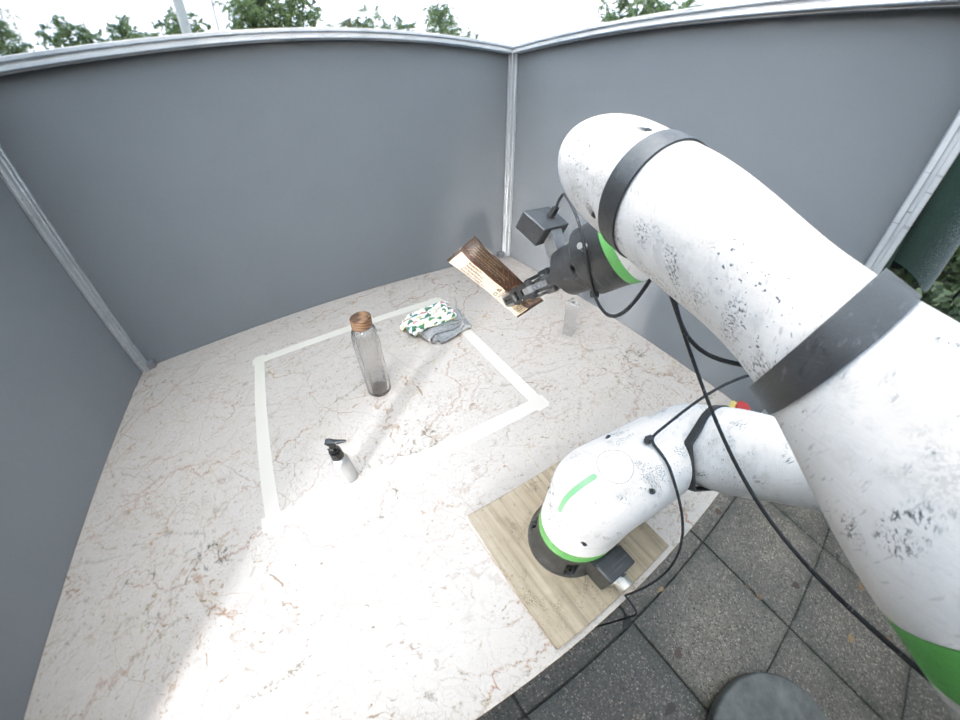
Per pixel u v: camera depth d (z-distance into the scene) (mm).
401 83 851
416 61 827
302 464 624
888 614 79
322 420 725
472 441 696
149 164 591
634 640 850
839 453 96
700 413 393
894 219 340
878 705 536
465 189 1225
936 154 263
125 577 375
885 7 243
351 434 698
